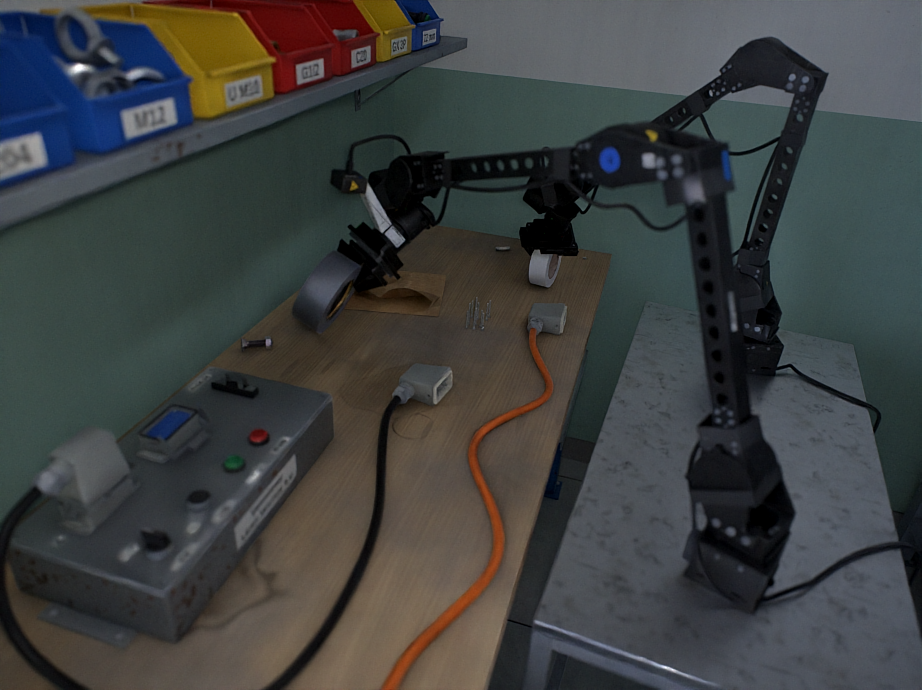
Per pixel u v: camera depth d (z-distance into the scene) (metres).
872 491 1.025
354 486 0.999
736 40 1.607
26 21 0.769
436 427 1.132
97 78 0.663
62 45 0.685
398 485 1.006
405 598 0.835
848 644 0.791
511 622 1.751
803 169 1.695
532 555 1.947
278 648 0.767
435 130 1.922
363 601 0.827
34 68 0.623
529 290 1.604
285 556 0.880
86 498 0.770
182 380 1.227
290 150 1.430
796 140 1.123
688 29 1.625
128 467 0.828
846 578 0.876
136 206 1.031
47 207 0.582
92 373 1.012
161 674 0.732
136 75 0.709
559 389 1.250
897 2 1.485
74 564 0.749
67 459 0.747
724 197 0.741
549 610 0.807
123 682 0.722
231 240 1.288
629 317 2.019
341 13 1.185
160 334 1.143
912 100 1.561
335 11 1.186
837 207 1.713
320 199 1.604
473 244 1.829
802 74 1.061
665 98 1.710
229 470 0.881
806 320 1.870
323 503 0.966
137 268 1.059
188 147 0.740
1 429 0.878
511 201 1.956
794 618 0.818
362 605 0.822
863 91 1.581
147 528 0.761
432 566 0.880
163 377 1.173
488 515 0.964
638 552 0.893
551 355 1.353
